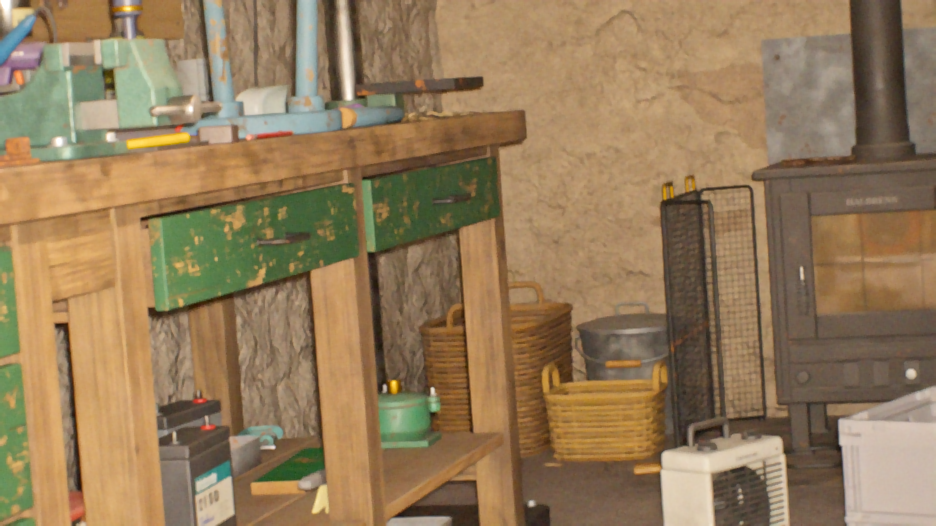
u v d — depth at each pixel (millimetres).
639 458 5449
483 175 3990
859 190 5189
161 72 2427
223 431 3277
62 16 3828
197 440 3178
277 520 3414
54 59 2391
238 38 4712
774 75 5854
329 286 3348
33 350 2344
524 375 5586
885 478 3801
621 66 5991
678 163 5965
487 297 4117
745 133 5914
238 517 3461
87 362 2576
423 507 4774
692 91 5942
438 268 5976
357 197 3366
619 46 5987
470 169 3911
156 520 2620
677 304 6007
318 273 3351
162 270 2644
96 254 2510
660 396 5505
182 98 2412
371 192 3388
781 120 5860
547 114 6053
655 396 5451
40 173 2269
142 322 2608
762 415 5884
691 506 3937
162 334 4254
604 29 5997
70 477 3878
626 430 5438
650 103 5972
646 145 5990
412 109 5871
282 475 3699
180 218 2692
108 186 2421
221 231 2813
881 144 5428
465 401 5611
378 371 4634
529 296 6115
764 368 5961
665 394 5578
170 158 2583
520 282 6065
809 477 5037
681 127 5956
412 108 5871
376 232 3400
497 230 4116
